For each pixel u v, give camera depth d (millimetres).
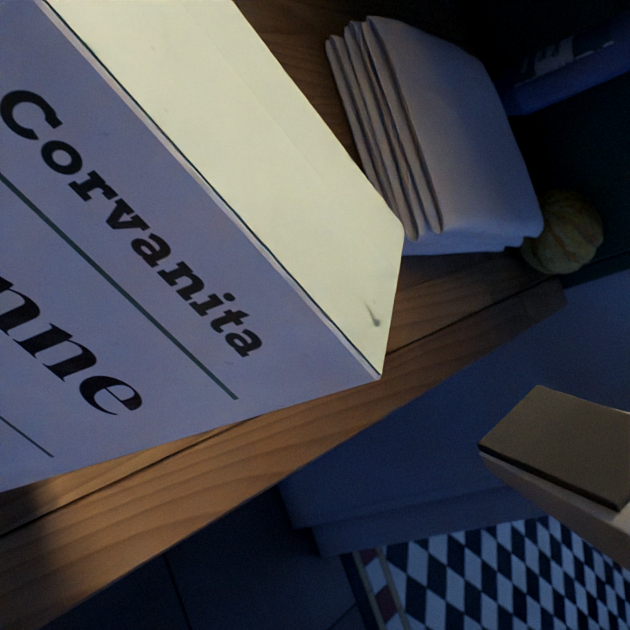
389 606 2252
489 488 1780
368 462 1906
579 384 1660
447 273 827
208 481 477
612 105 1052
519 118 1107
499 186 803
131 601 1588
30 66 190
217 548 1809
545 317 1021
